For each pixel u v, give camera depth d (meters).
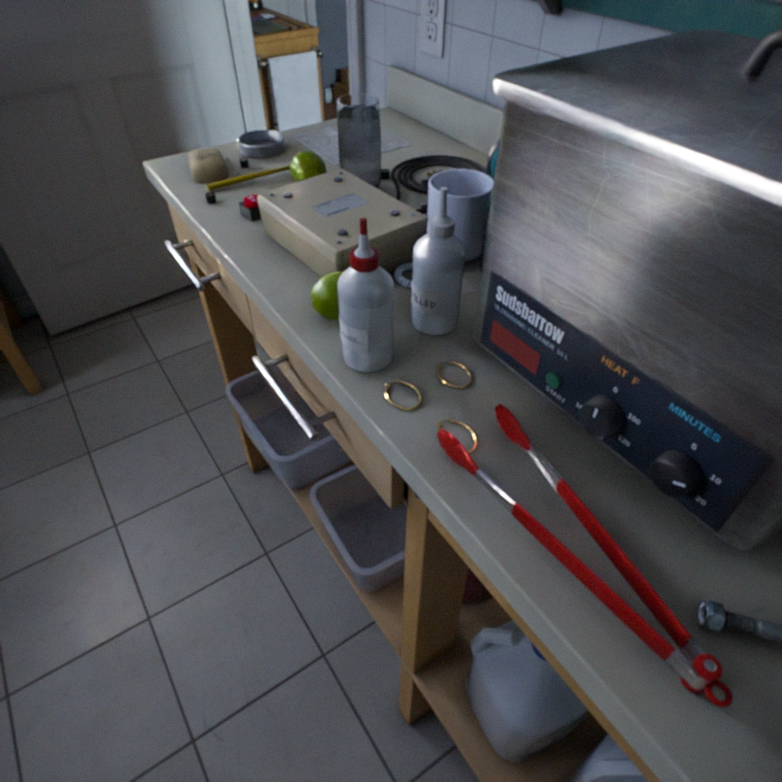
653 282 0.389
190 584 1.374
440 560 0.701
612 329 0.437
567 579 0.425
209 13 1.800
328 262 0.683
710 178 0.325
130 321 2.147
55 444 1.701
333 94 3.997
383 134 1.092
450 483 0.489
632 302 0.411
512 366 0.562
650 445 0.449
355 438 0.642
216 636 1.282
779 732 0.350
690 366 0.391
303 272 0.736
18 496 1.564
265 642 1.272
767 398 0.353
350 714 1.165
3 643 1.273
